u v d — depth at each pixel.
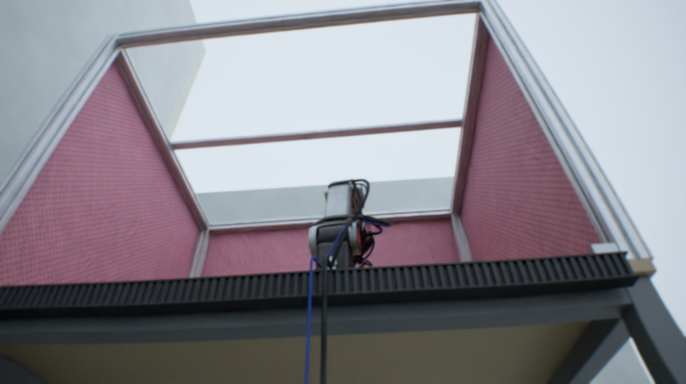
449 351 0.818
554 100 0.929
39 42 2.096
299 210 2.656
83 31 2.469
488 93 1.429
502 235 1.392
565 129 0.873
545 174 1.025
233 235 2.089
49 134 1.046
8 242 0.941
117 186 1.408
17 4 1.966
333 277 0.647
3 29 1.878
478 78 1.488
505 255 1.376
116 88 1.439
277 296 0.630
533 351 0.823
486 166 1.515
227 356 0.833
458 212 1.994
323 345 0.541
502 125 1.312
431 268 0.637
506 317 0.629
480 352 0.822
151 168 1.646
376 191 2.708
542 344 0.801
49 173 1.092
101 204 1.313
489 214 1.522
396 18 1.336
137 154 1.550
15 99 1.924
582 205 0.855
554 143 0.874
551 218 1.009
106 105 1.375
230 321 0.655
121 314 0.665
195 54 4.285
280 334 0.667
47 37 2.156
